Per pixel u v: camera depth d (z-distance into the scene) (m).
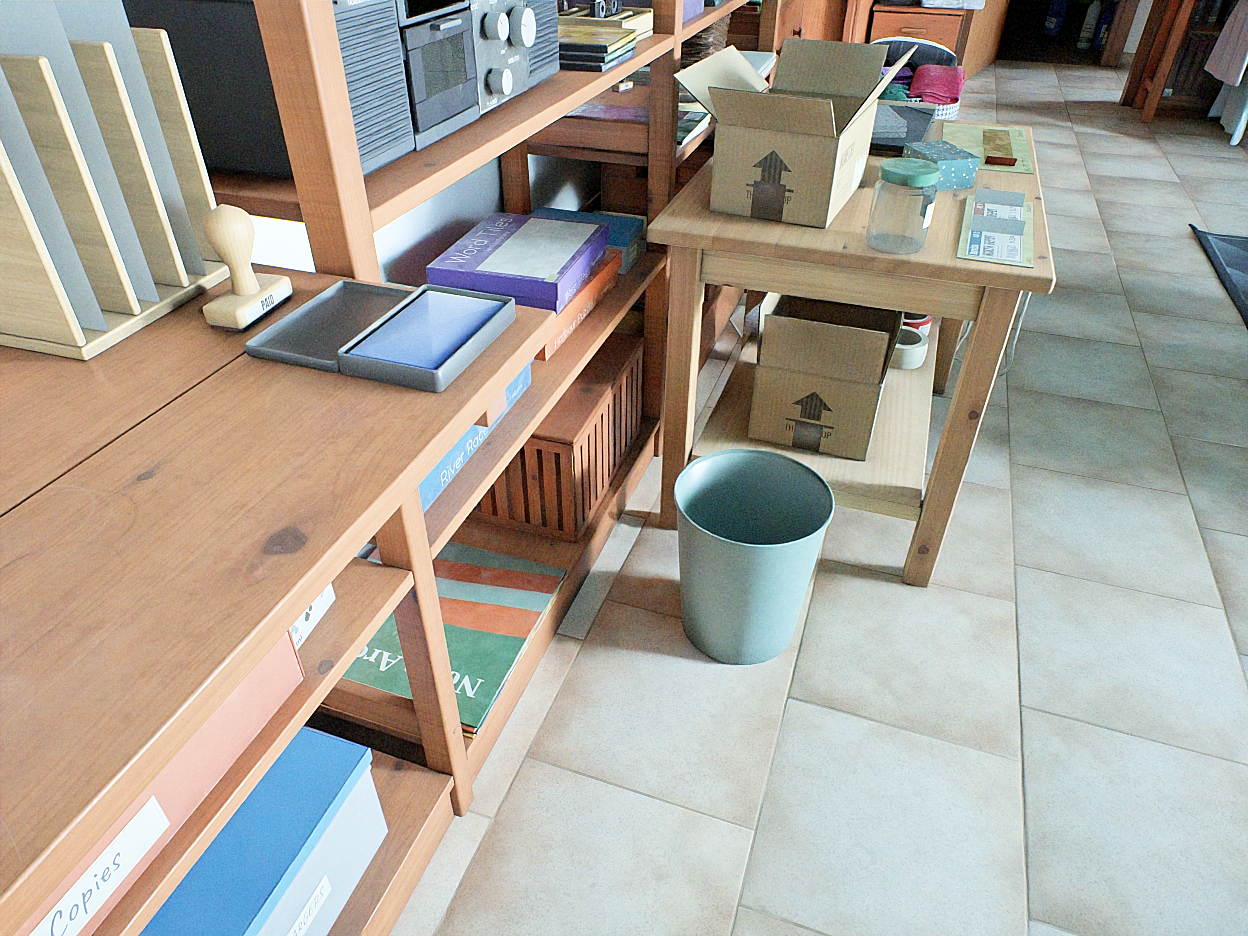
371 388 0.508
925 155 1.329
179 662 0.336
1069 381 2.005
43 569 0.380
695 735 1.202
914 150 1.356
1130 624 1.373
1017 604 1.410
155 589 0.369
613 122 1.391
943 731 1.206
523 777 1.149
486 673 1.147
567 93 0.961
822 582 1.454
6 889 0.262
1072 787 1.134
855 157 1.256
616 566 1.489
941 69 3.707
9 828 0.279
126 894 0.571
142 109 0.553
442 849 1.066
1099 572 1.473
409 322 0.549
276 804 0.833
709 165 1.444
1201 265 2.566
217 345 0.553
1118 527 1.570
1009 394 1.957
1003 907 1.005
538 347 0.577
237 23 0.620
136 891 0.572
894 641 1.345
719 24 1.855
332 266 0.644
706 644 1.302
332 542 0.394
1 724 0.312
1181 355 2.107
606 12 1.216
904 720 1.222
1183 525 1.574
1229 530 1.563
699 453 1.463
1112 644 1.338
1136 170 3.336
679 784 1.139
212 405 0.493
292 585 0.371
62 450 0.456
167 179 0.580
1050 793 1.126
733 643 1.270
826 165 1.148
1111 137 3.723
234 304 0.564
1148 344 2.155
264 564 0.382
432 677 0.927
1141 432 1.827
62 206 0.528
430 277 1.185
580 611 1.401
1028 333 2.207
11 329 0.539
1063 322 2.257
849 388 1.373
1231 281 2.457
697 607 1.267
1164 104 4.111
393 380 0.507
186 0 0.625
